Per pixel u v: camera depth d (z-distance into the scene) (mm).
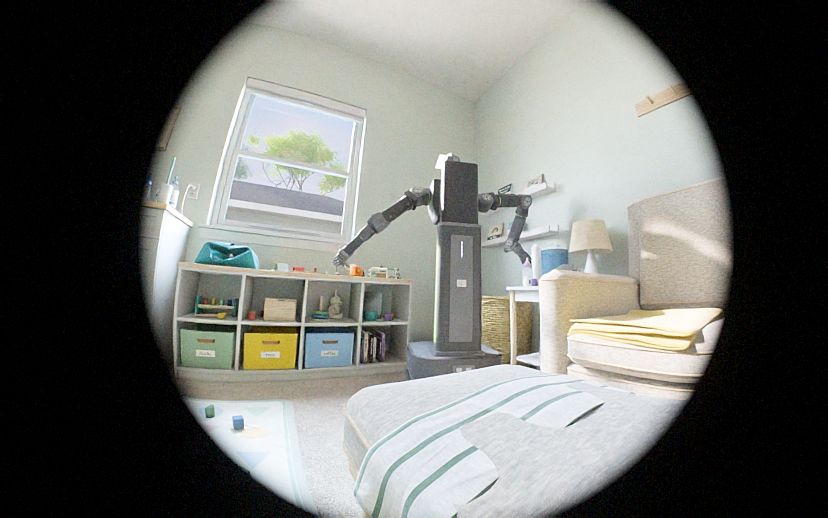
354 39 2130
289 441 760
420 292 2238
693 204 911
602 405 278
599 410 265
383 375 1593
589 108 1640
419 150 2457
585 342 667
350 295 1903
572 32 1775
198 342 1168
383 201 2196
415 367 1129
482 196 1551
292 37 1985
